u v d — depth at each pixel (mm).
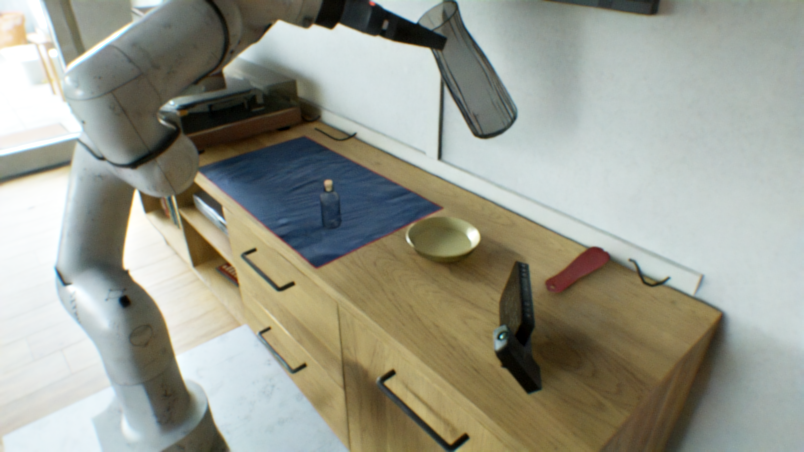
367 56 1357
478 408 691
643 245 942
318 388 1150
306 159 1372
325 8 616
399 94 1313
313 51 1544
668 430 978
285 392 829
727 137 773
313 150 1423
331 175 1290
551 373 742
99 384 1513
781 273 782
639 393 711
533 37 963
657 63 812
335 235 1054
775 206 756
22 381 1523
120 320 580
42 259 2054
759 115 731
